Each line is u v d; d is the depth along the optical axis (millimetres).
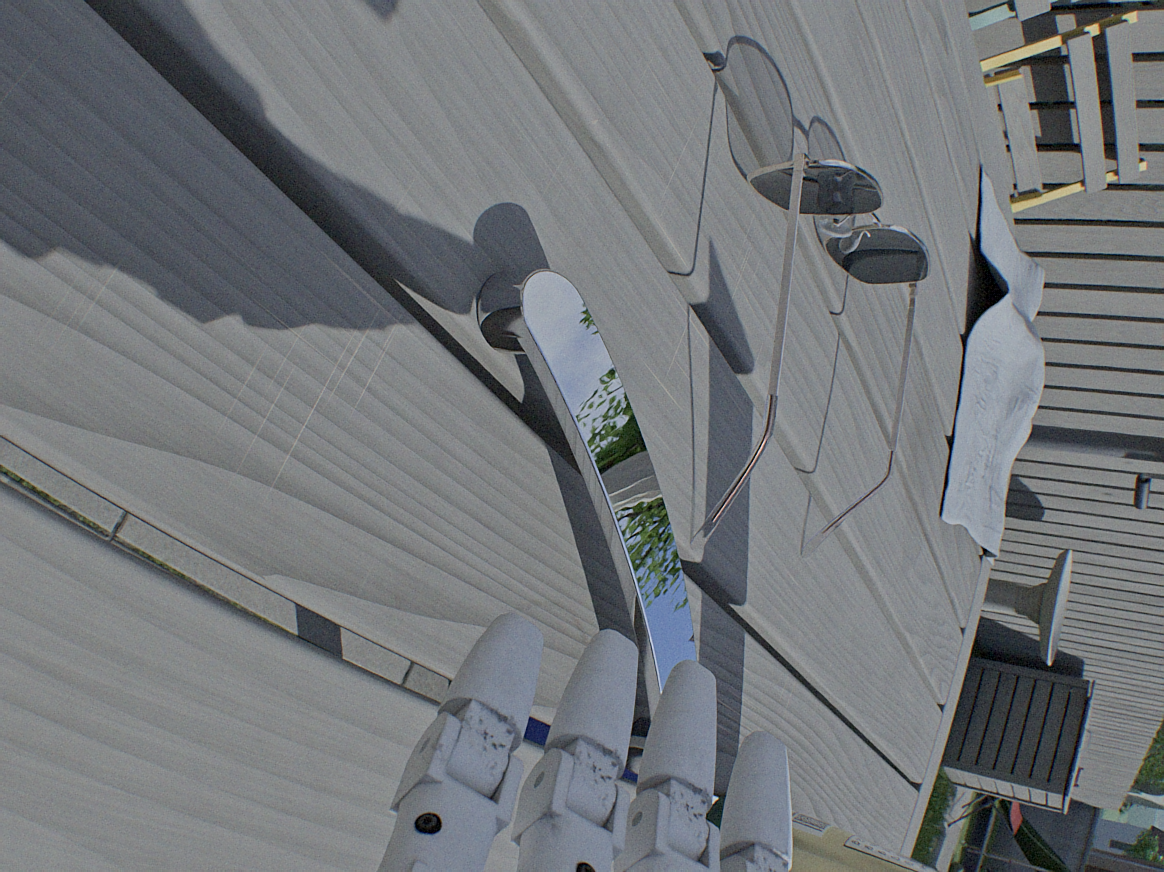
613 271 241
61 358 124
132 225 131
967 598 712
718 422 300
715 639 317
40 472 751
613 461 207
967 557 688
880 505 464
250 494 156
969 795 5691
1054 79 1464
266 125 150
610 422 206
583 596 246
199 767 151
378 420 180
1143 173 1543
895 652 532
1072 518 2922
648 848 126
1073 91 1382
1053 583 2716
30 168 115
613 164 239
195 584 910
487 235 199
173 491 143
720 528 310
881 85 411
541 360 193
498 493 212
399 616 190
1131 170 1508
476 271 198
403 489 187
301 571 167
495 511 212
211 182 142
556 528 233
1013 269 728
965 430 613
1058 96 1494
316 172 160
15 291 116
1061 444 1159
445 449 196
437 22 178
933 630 616
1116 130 1434
